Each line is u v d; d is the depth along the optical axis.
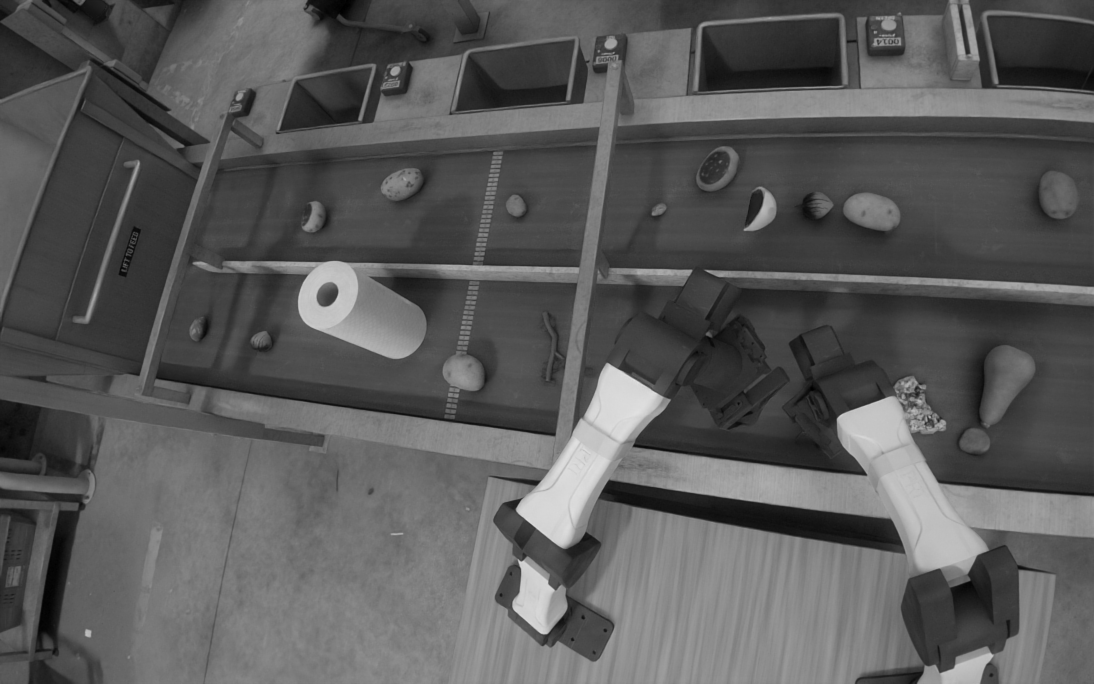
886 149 0.936
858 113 0.919
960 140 0.896
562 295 1.074
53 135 1.509
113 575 2.387
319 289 0.982
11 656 2.181
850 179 0.946
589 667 0.899
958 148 0.894
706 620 0.860
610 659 0.891
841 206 0.940
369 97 1.324
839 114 0.930
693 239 1.015
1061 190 0.775
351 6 2.804
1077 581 1.268
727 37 1.078
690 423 0.936
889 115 0.900
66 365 1.236
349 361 1.203
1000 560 0.440
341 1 2.685
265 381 1.269
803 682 0.790
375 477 2.054
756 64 1.127
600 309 1.041
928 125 0.899
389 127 1.271
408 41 2.584
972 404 0.799
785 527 1.438
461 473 1.944
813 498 0.802
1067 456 0.733
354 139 1.299
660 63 1.088
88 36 2.919
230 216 1.455
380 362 1.176
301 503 2.134
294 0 2.999
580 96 1.195
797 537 0.847
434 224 1.220
